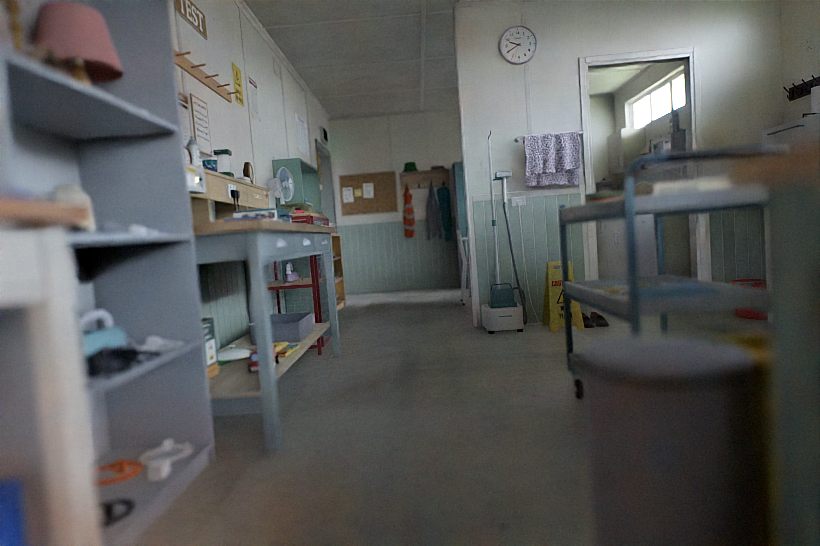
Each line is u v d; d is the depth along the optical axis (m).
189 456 1.954
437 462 1.923
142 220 2.027
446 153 8.149
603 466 1.030
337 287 6.872
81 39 1.744
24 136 1.757
